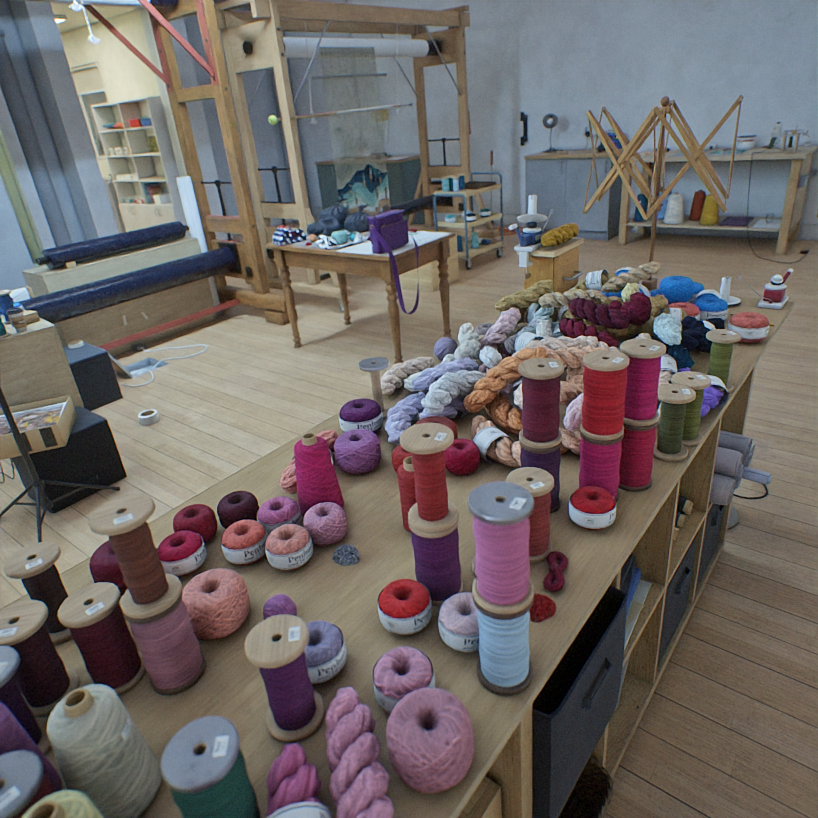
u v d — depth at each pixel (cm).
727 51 576.0
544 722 92.3
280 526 112.9
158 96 816.8
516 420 143.5
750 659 177.8
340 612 100.1
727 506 208.0
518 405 143.5
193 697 87.9
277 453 149.2
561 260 221.7
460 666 88.6
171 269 467.0
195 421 351.8
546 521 104.7
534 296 197.3
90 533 262.2
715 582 205.7
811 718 160.3
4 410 246.3
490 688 83.9
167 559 108.6
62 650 98.1
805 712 161.9
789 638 183.1
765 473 183.1
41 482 262.5
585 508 110.8
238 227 491.5
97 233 716.5
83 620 82.7
